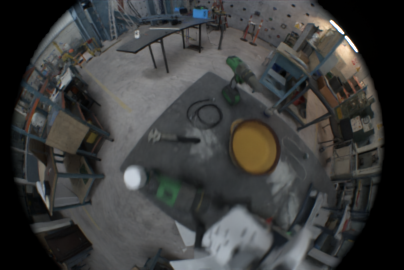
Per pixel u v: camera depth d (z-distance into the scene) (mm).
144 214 1030
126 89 1482
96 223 906
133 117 1340
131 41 852
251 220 136
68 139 603
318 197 310
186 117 507
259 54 1869
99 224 910
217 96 542
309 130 1352
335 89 430
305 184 419
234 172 445
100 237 835
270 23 1451
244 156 452
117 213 1002
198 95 541
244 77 334
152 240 934
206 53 1737
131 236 924
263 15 1307
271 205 401
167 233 977
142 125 1309
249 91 1482
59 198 529
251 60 1745
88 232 814
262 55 1869
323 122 1435
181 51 1757
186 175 441
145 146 469
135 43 815
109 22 1500
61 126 478
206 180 437
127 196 1076
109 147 1227
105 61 1858
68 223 649
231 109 523
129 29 2750
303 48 607
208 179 438
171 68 1592
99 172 1130
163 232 978
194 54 1720
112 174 1136
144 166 446
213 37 2012
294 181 428
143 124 1313
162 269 660
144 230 969
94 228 869
